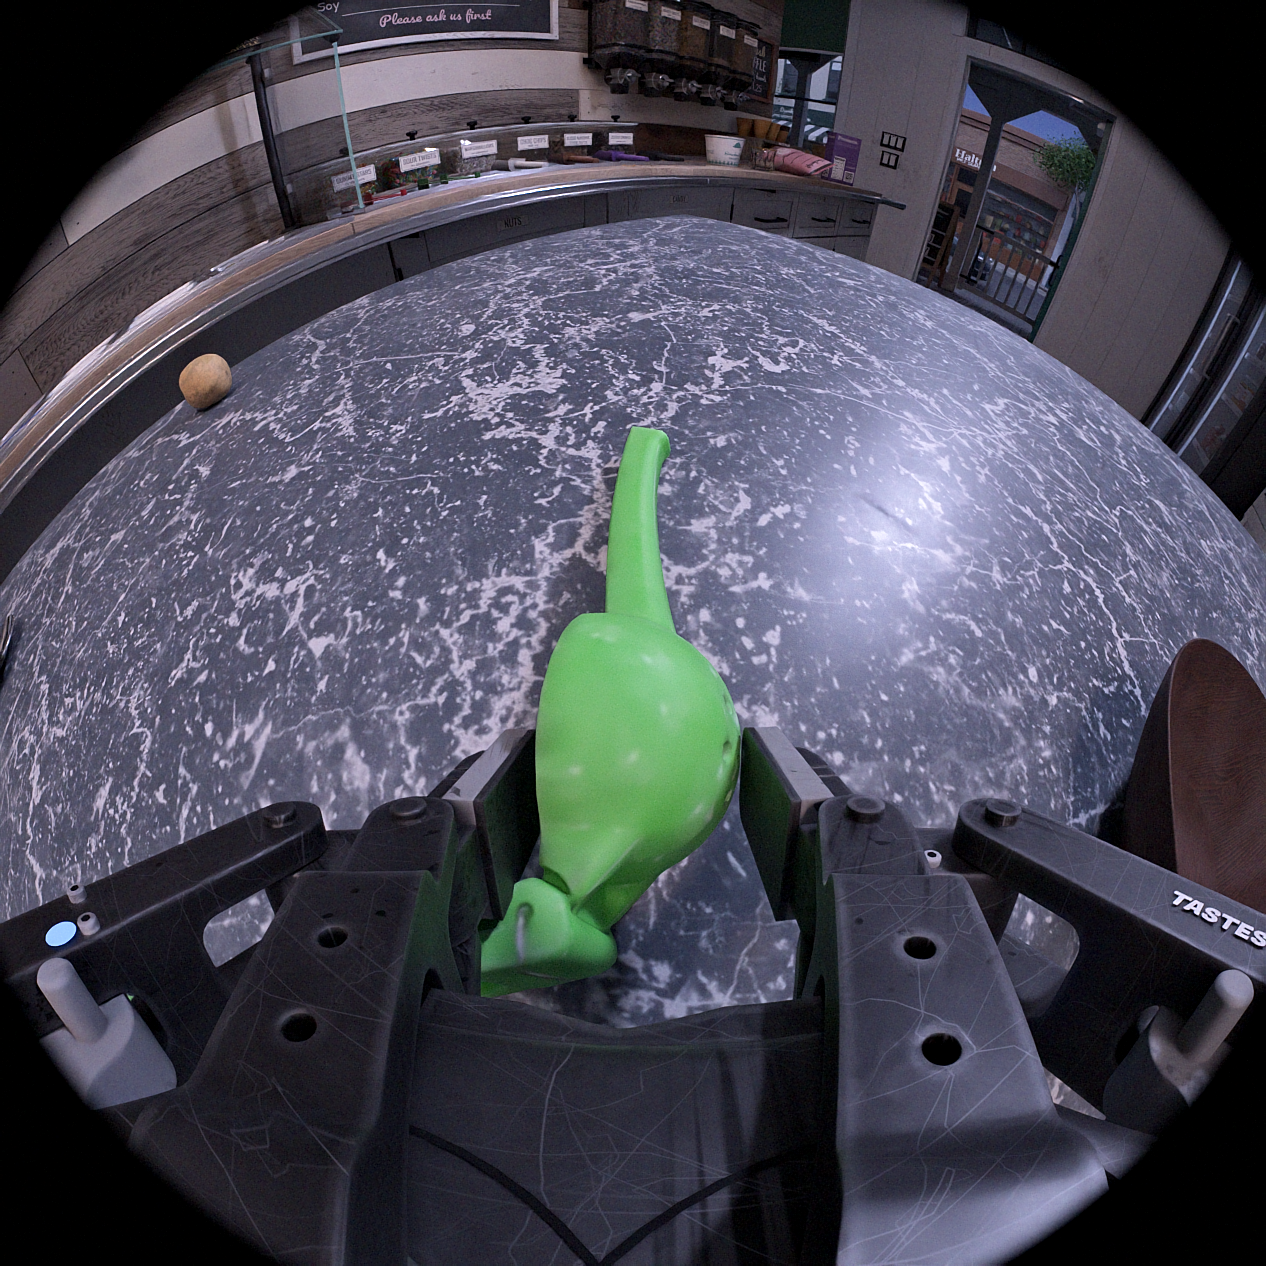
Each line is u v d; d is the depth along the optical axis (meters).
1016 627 0.166
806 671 0.153
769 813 0.073
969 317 0.422
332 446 0.221
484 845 0.064
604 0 0.474
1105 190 0.857
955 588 0.175
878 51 1.021
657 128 1.013
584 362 0.262
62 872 0.088
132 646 0.150
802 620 0.164
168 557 0.180
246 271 0.339
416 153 0.552
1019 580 0.180
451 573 0.172
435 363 0.269
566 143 0.723
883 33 0.884
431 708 0.143
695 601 0.167
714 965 0.107
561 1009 0.099
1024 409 0.285
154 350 0.257
